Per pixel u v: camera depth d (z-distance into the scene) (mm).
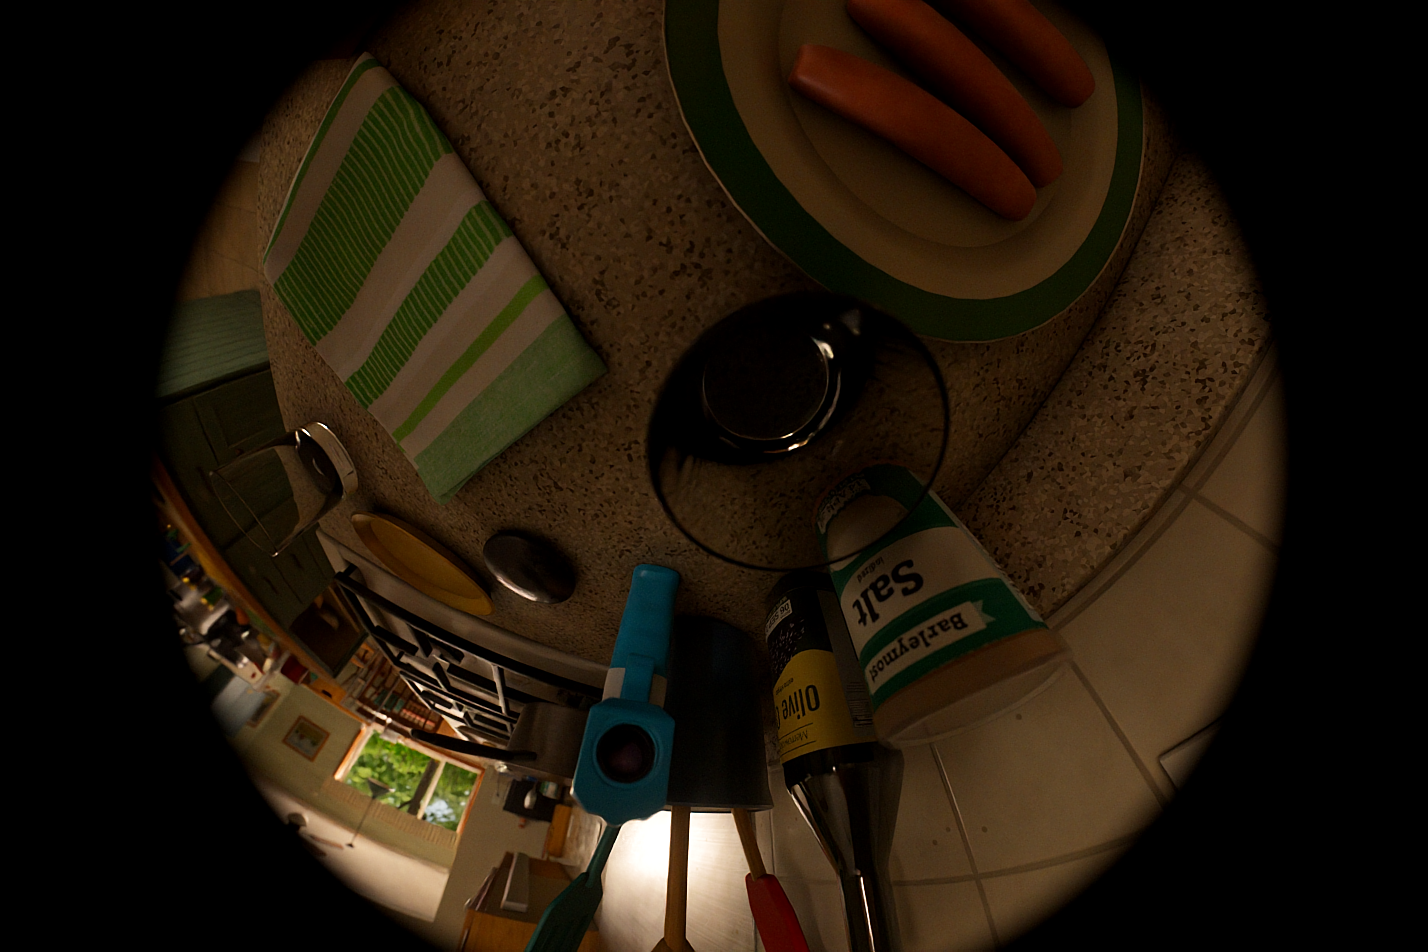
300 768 1628
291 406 162
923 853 102
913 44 65
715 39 72
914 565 112
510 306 133
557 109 94
